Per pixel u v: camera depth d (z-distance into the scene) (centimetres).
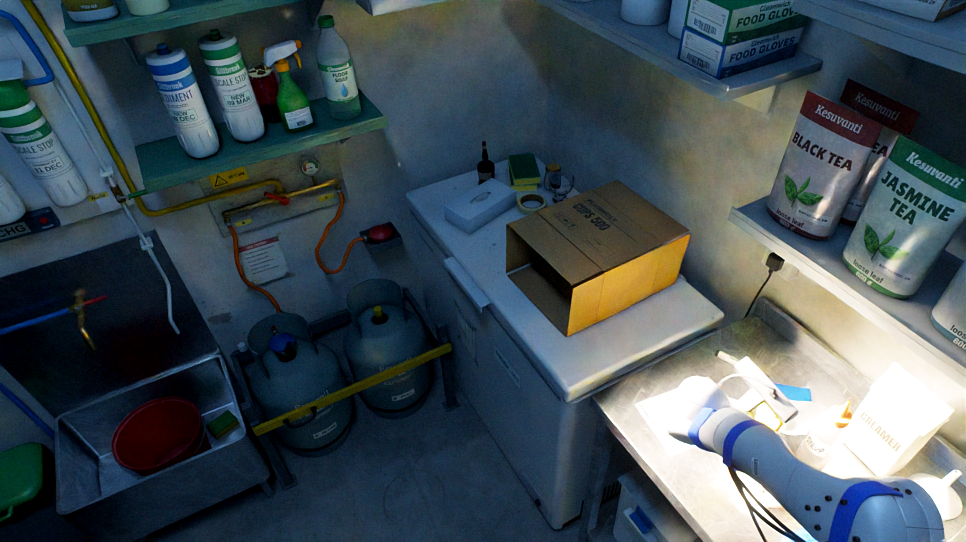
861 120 98.8
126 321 185.4
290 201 188.1
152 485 178.7
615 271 147.4
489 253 181.8
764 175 144.3
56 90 139.2
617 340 155.4
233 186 175.9
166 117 157.0
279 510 212.4
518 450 201.9
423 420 237.9
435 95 193.1
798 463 67.8
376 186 202.9
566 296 167.1
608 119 189.7
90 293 173.9
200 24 147.8
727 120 148.0
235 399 196.6
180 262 184.3
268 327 203.4
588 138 203.2
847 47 114.7
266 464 203.5
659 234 154.9
